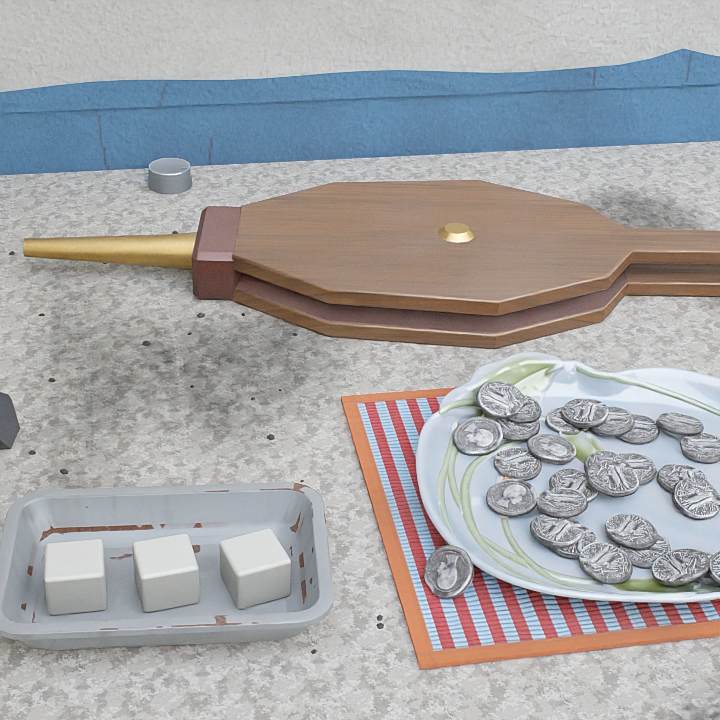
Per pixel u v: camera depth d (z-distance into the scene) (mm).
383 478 700
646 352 817
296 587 623
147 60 985
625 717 570
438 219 885
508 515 661
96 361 792
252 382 778
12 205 961
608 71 1051
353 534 666
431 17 1005
